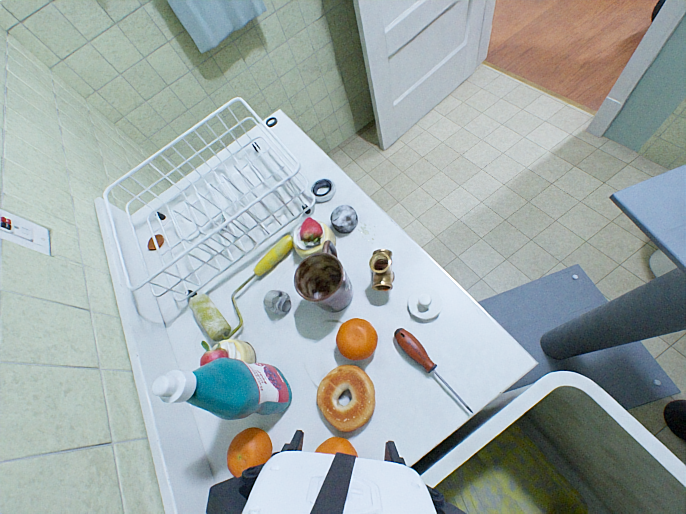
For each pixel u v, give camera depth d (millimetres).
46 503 270
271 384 402
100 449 339
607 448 401
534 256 1282
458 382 398
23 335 348
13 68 745
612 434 367
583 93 1561
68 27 915
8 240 417
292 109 1527
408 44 1365
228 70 1240
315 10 1264
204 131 1360
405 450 381
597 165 1378
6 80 682
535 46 1789
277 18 1207
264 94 1393
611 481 457
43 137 658
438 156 1637
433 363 400
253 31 1193
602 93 1532
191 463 411
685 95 1098
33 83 786
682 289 504
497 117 1643
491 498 563
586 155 1413
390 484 158
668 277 540
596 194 1323
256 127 746
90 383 380
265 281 546
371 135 1837
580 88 1579
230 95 1313
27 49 897
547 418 526
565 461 576
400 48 1350
